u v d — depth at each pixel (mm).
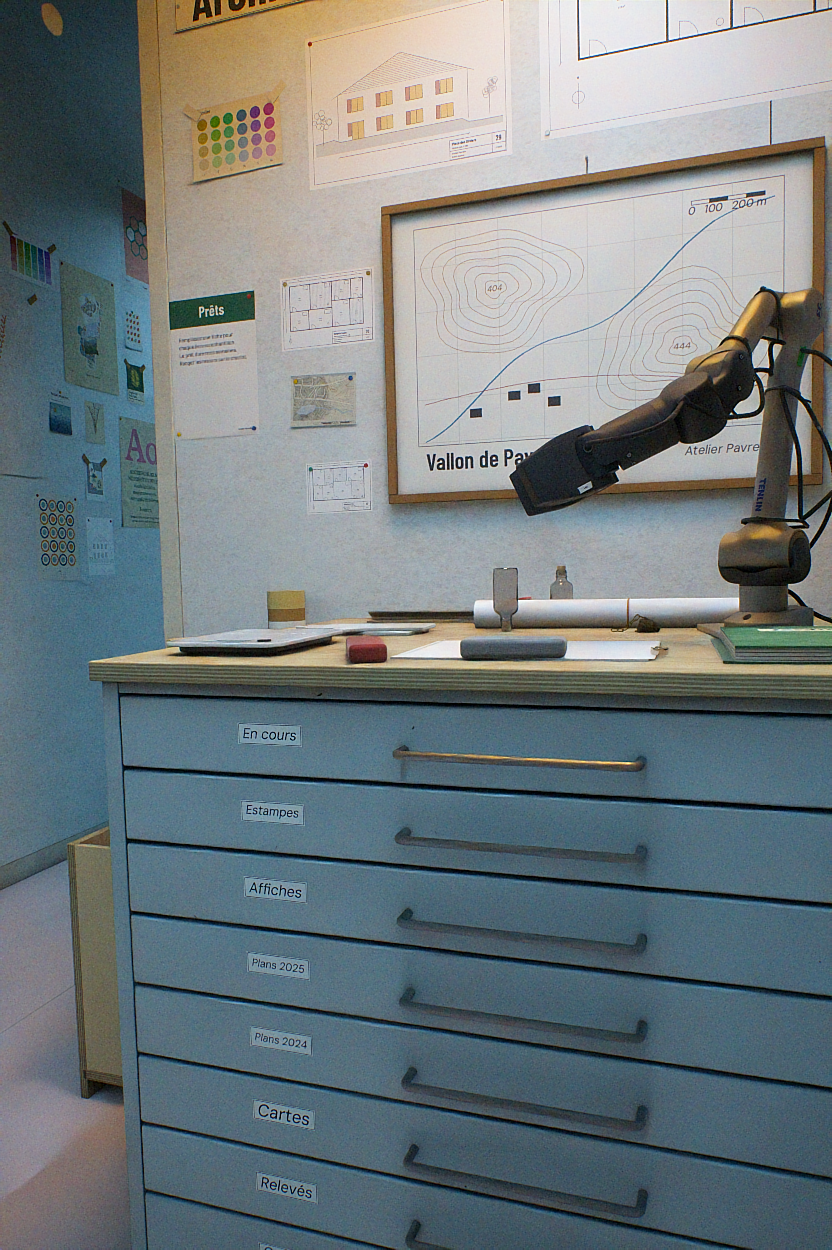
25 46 2998
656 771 938
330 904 1075
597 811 962
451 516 1812
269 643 1138
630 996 966
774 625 1247
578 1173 1001
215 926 1131
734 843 919
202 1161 1165
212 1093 1151
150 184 1970
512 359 1739
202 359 1965
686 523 1667
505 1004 1013
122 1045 1197
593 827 965
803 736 889
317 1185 1112
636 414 1154
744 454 1617
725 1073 948
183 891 1141
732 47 1578
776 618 1254
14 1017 2075
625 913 961
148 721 1138
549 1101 1005
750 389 1181
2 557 2913
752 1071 931
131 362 3536
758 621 1255
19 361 2978
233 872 1115
